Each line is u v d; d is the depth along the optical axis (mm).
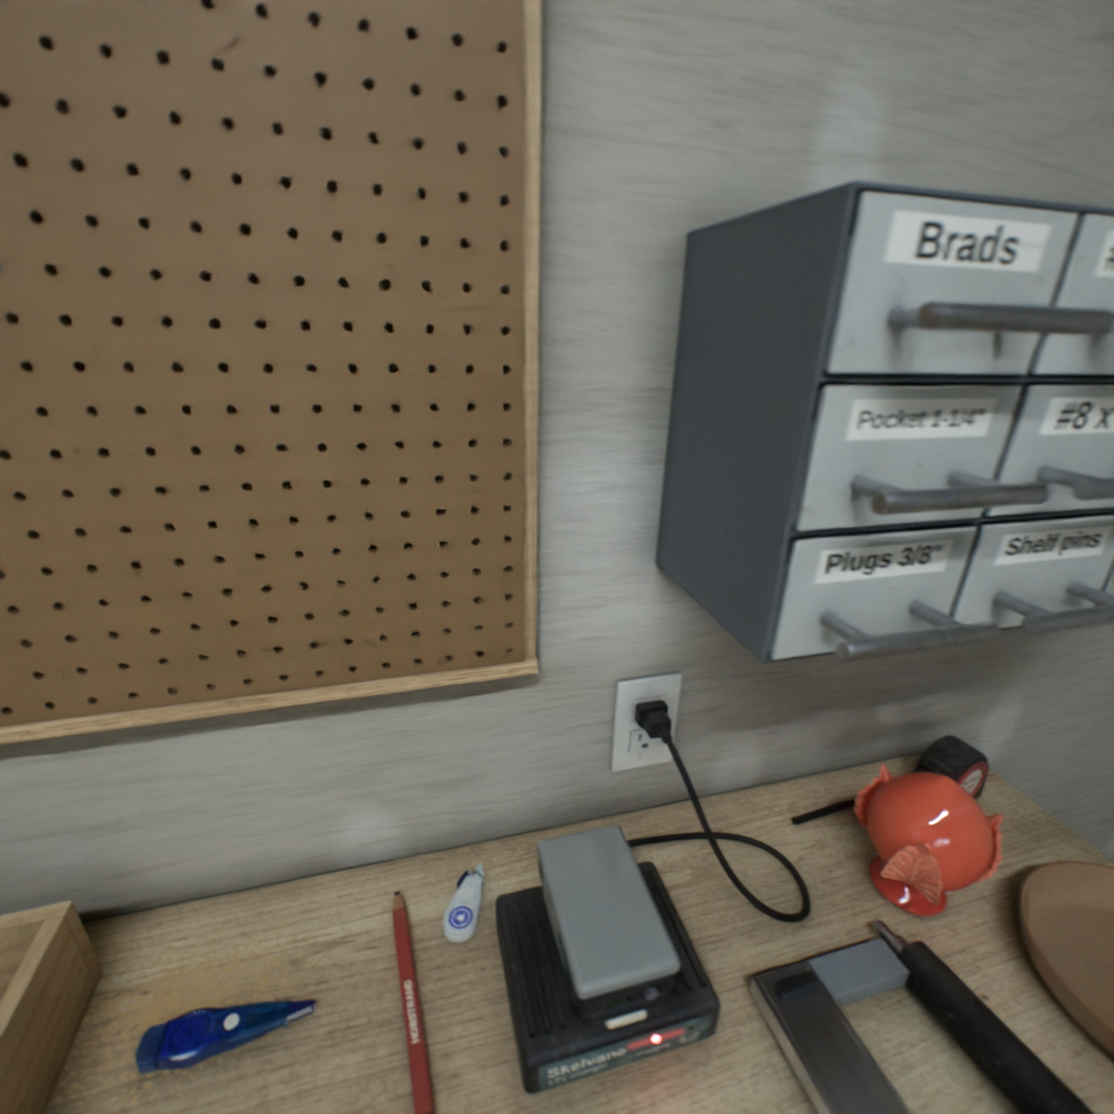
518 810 591
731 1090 401
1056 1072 416
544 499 468
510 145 346
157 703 419
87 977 442
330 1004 446
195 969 466
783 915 506
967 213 281
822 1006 428
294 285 344
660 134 389
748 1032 435
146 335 334
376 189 359
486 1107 389
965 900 541
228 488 377
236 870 526
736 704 616
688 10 366
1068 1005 438
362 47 311
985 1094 403
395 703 504
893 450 324
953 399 321
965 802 489
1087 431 358
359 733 506
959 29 414
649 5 360
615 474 476
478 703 527
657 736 550
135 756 459
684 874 560
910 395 313
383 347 369
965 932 512
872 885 554
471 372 415
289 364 359
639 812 630
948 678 694
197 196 316
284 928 500
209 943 486
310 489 391
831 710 660
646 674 567
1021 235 293
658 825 614
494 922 510
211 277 354
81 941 438
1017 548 382
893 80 415
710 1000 417
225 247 328
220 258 330
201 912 512
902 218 273
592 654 540
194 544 385
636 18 361
